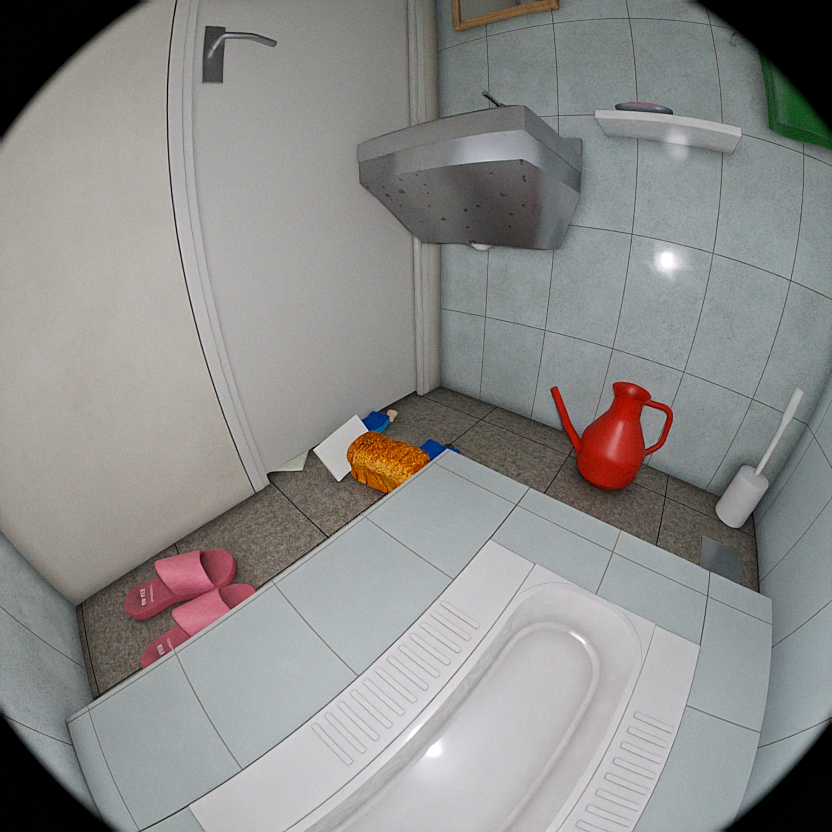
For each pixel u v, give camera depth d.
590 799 0.167
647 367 0.691
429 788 0.244
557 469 0.802
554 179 0.480
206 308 0.508
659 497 0.683
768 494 0.528
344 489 0.763
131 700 0.231
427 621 0.392
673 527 0.598
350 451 0.750
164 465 0.535
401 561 0.483
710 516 0.603
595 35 0.324
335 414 0.905
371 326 0.889
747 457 0.564
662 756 0.183
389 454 0.716
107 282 0.344
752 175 0.308
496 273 0.865
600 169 0.538
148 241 0.372
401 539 0.520
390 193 0.603
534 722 0.311
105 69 0.140
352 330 0.843
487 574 0.453
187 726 0.230
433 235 0.705
